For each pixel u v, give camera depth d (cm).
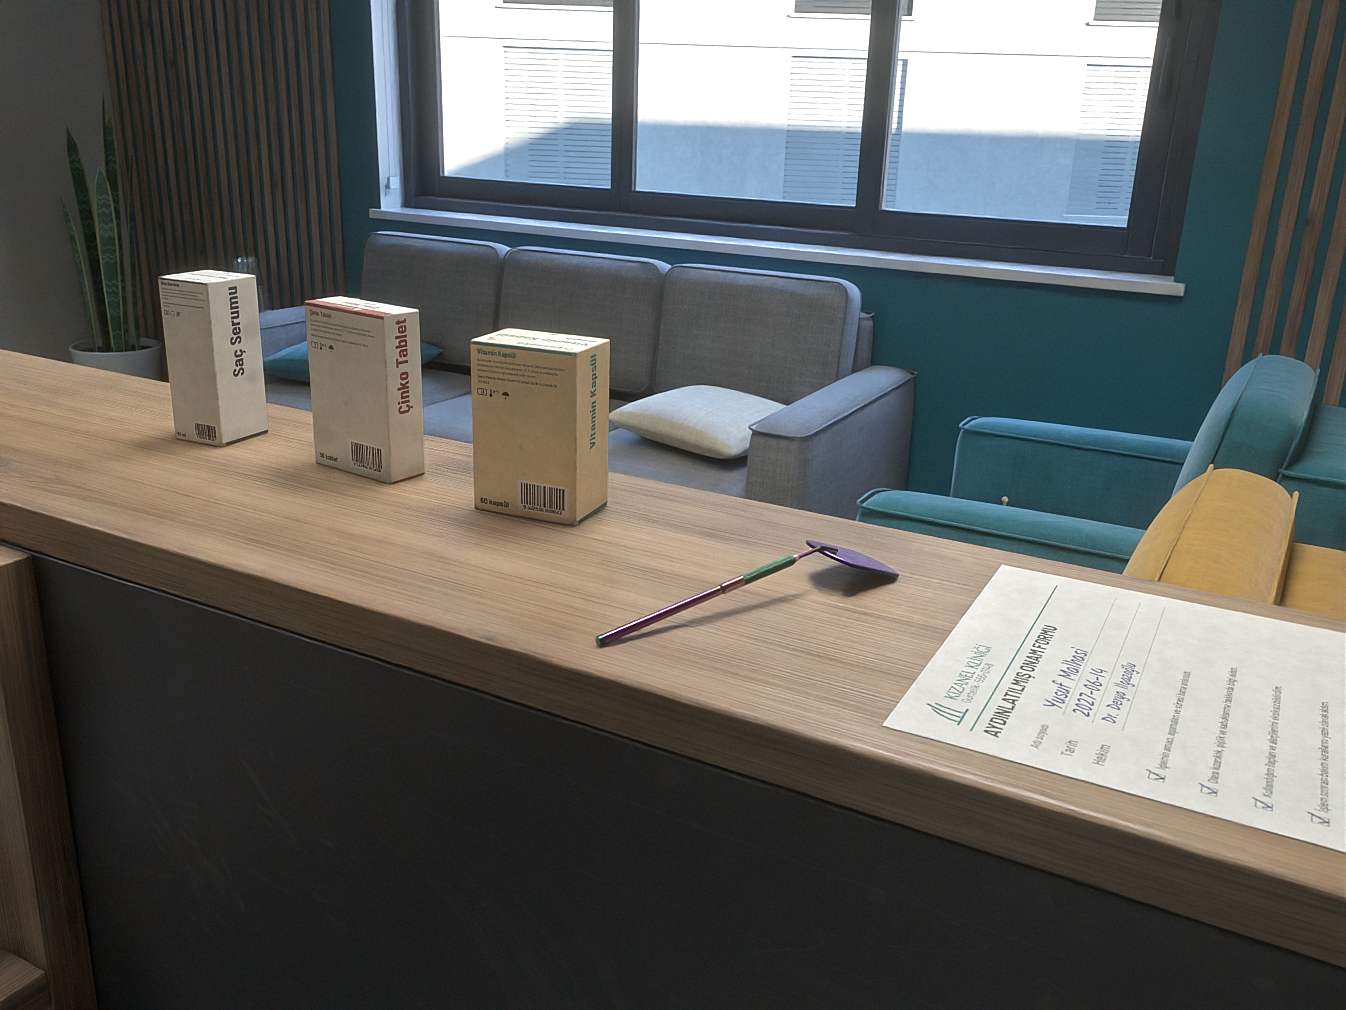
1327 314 281.3
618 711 52.3
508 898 59.0
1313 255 279.4
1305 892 39.8
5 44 424.3
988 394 326.2
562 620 57.2
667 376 335.1
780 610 59.2
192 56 435.7
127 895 76.3
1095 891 43.5
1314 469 190.8
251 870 69.0
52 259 453.7
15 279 442.5
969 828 45.3
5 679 71.0
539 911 58.1
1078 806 43.4
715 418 289.4
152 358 443.3
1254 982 41.5
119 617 68.7
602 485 72.6
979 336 323.1
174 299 80.8
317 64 408.5
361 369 75.0
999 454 268.7
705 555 66.1
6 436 83.6
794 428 263.2
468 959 61.7
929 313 328.2
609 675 52.2
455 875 60.4
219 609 64.4
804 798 48.7
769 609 59.3
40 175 443.8
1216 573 119.2
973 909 46.2
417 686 58.1
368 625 58.7
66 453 80.3
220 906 71.5
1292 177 277.3
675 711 50.7
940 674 53.0
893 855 47.3
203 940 73.4
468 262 363.2
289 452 82.3
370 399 75.3
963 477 274.8
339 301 76.8
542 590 60.7
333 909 66.2
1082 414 315.4
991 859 45.2
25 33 429.8
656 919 54.5
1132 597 62.2
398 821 61.5
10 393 95.1
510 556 65.0
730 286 322.9
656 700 51.1
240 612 63.2
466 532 68.4
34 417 88.6
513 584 61.3
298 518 69.7
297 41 411.0
